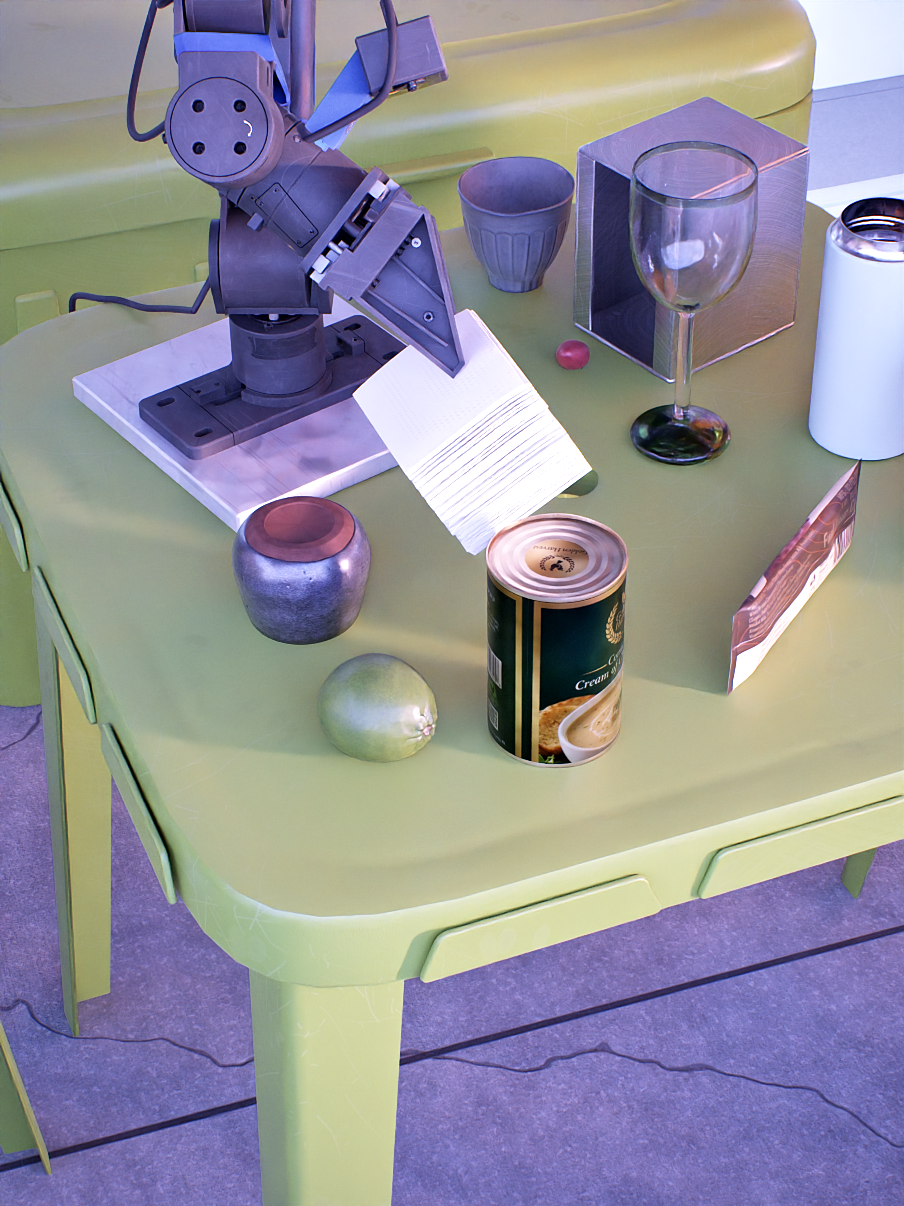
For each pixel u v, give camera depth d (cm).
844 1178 208.5
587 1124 213.4
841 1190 207.5
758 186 170.5
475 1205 206.7
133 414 169.8
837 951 229.2
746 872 141.2
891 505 163.3
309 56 162.6
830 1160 210.0
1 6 245.0
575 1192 207.6
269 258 160.4
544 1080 217.3
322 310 165.3
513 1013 223.5
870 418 165.0
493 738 144.9
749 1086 216.5
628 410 172.5
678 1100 215.3
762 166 170.0
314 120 143.8
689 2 244.6
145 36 161.5
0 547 244.1
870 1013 223.1
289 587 148.8
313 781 142.6
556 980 226.7
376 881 136.1
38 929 232.5
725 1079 217.2
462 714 147.1
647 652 151.5
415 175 229.9
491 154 232.0
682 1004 224.2
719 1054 219.4
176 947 230.5
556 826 139.5
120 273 229.6
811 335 180.0
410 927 134.8
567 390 174.6
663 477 166.1
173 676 150.4
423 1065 218.8
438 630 153.4
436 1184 208.4
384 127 229.1
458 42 237.6
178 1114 214.7
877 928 231.4
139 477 166.8
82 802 210.0
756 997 224.7
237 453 165.9
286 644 152.5
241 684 149.5
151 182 224.0
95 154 222.7
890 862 238.3
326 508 152.1
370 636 153.0
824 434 167.6
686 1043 220.5
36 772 249.9
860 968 227.4
